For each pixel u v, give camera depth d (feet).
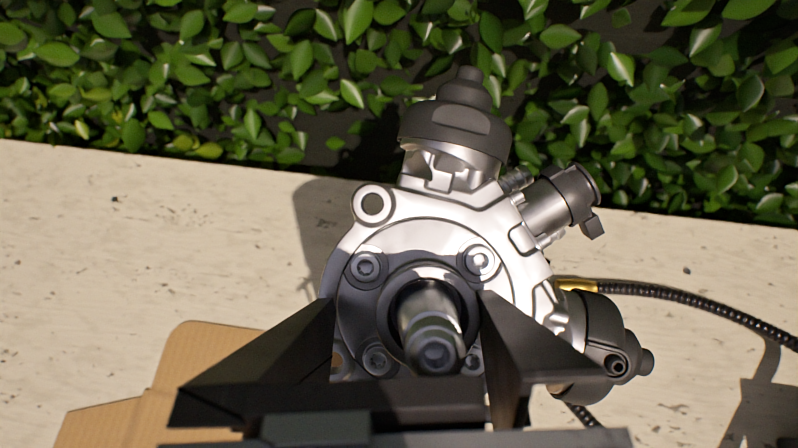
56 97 1.957
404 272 0.624
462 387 0.348
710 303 1.512
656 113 1.604
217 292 1.656
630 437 0.332
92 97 1.729
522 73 1.502
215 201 1.788
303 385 0.359
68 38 1.650
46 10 1.416
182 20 1.372
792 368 1.475
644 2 1.245
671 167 1.700
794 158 1.562
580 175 0.757
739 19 1.134
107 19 1.355
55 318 1.650
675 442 1.415
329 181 1.796
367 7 1.290
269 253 1.700
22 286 1.700
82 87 1.985
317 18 1.399
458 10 1.273
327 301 0.665
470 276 0.724
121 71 1.694
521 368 0.373
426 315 0.505
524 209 0.748
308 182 1.798
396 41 1.440
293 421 0.342
